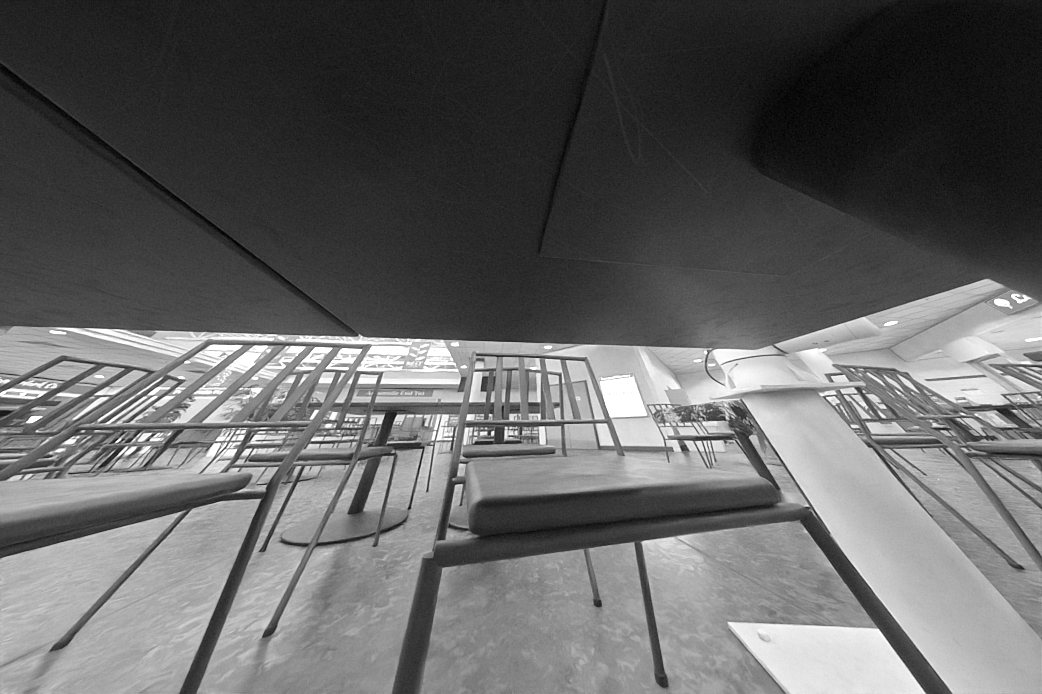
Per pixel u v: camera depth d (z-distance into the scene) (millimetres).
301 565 633
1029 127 54
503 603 631
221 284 237
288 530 1113
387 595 671
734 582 699
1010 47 58
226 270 217
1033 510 1221
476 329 351
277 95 106
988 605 348
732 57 93
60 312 283
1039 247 55
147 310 282
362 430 900
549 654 485
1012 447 693
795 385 554
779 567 769
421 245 193
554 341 404
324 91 105
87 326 319
